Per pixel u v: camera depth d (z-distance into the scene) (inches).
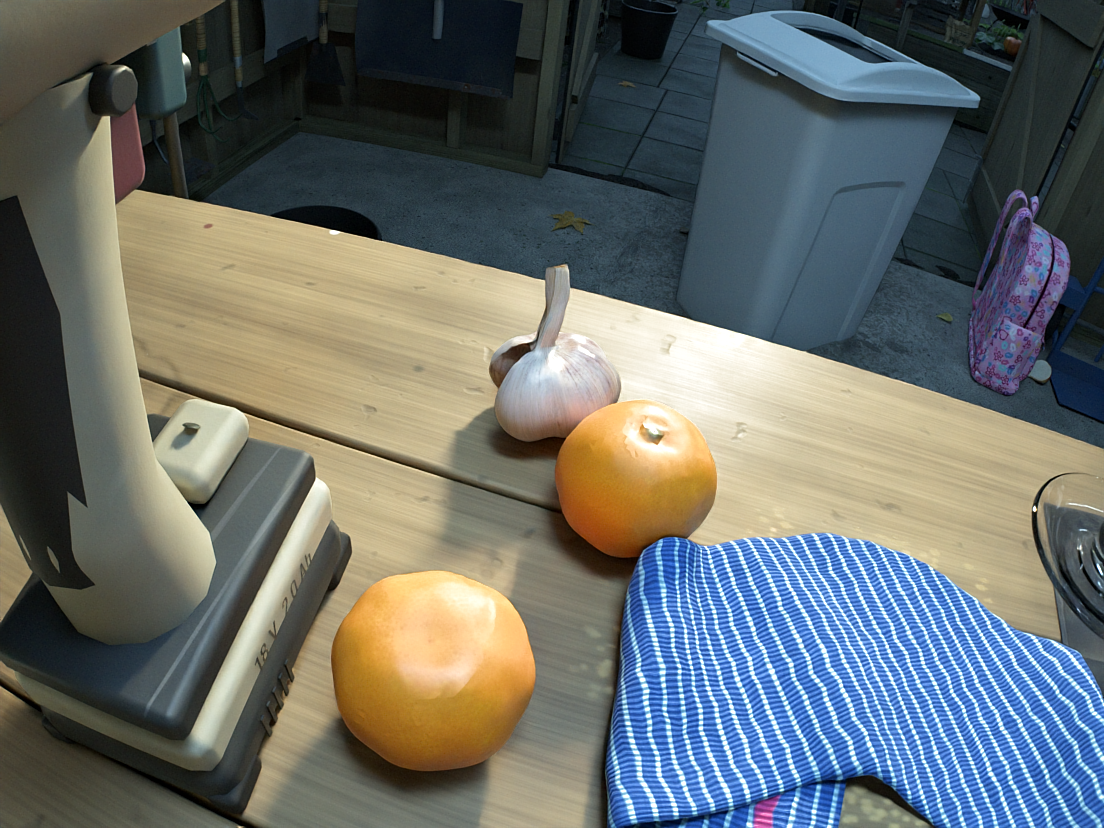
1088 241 79.17
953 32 187.93
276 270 15.45
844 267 67.50
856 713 8.77
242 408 12.44
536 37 83.04
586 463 10.00
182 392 12.50
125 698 6.11
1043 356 80.74
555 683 9.36
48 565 5.52
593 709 9.13
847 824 8.10
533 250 82.63
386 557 10.51
